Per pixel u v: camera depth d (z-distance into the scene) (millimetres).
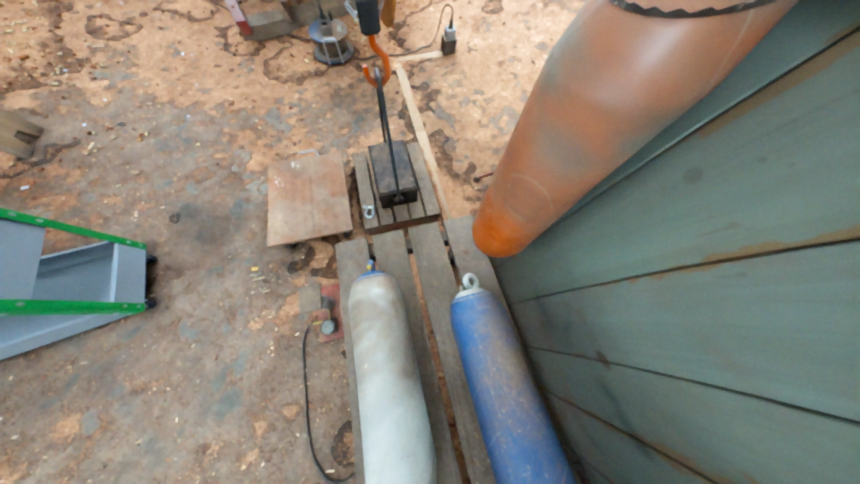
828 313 230
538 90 259
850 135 206
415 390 475
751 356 274
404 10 1988
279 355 992
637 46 189
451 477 515
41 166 1376
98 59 1712
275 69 1728
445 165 1382
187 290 1107
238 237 1210
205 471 865
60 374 997
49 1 1899
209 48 1804
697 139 267
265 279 1121
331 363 976
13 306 757
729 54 189
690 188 279
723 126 251
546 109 251
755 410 287
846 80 205
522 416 434
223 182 1347
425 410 483
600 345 452
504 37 1851
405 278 684
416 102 1589
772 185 234
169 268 1150
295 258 1161
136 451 896
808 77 215
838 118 208
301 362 980
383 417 435
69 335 971
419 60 1763
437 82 1673
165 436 906
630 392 420
